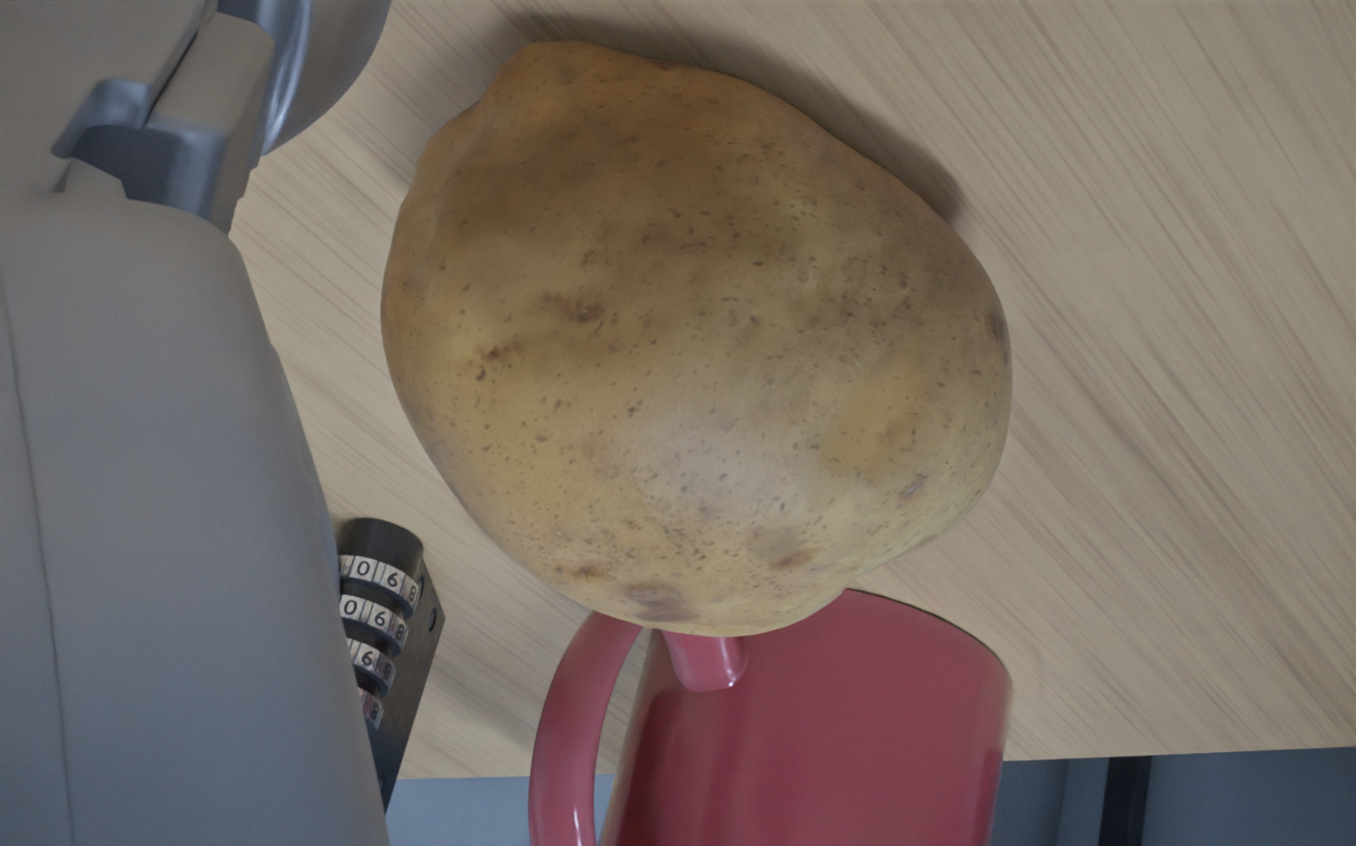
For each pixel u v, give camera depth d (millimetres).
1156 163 274
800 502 249
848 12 262
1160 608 389
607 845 407
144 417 97
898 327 253
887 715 398
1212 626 390
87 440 94
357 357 373
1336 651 388
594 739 365
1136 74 259
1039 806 1532
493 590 453
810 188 255
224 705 87
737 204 249
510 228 251
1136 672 416
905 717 399
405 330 260
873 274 254
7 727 81
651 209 249
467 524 426
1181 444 335
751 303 245
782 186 253
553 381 246
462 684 510
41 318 100
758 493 248
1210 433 330
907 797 393
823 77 274
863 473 251
